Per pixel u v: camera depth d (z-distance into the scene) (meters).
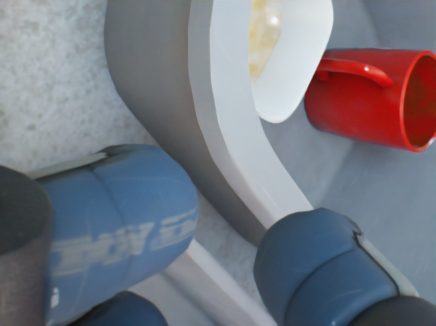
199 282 0.314
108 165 0.057
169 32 0.248
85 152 0.315
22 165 0.284
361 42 0.532
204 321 0.392
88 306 0.051
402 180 0.483
